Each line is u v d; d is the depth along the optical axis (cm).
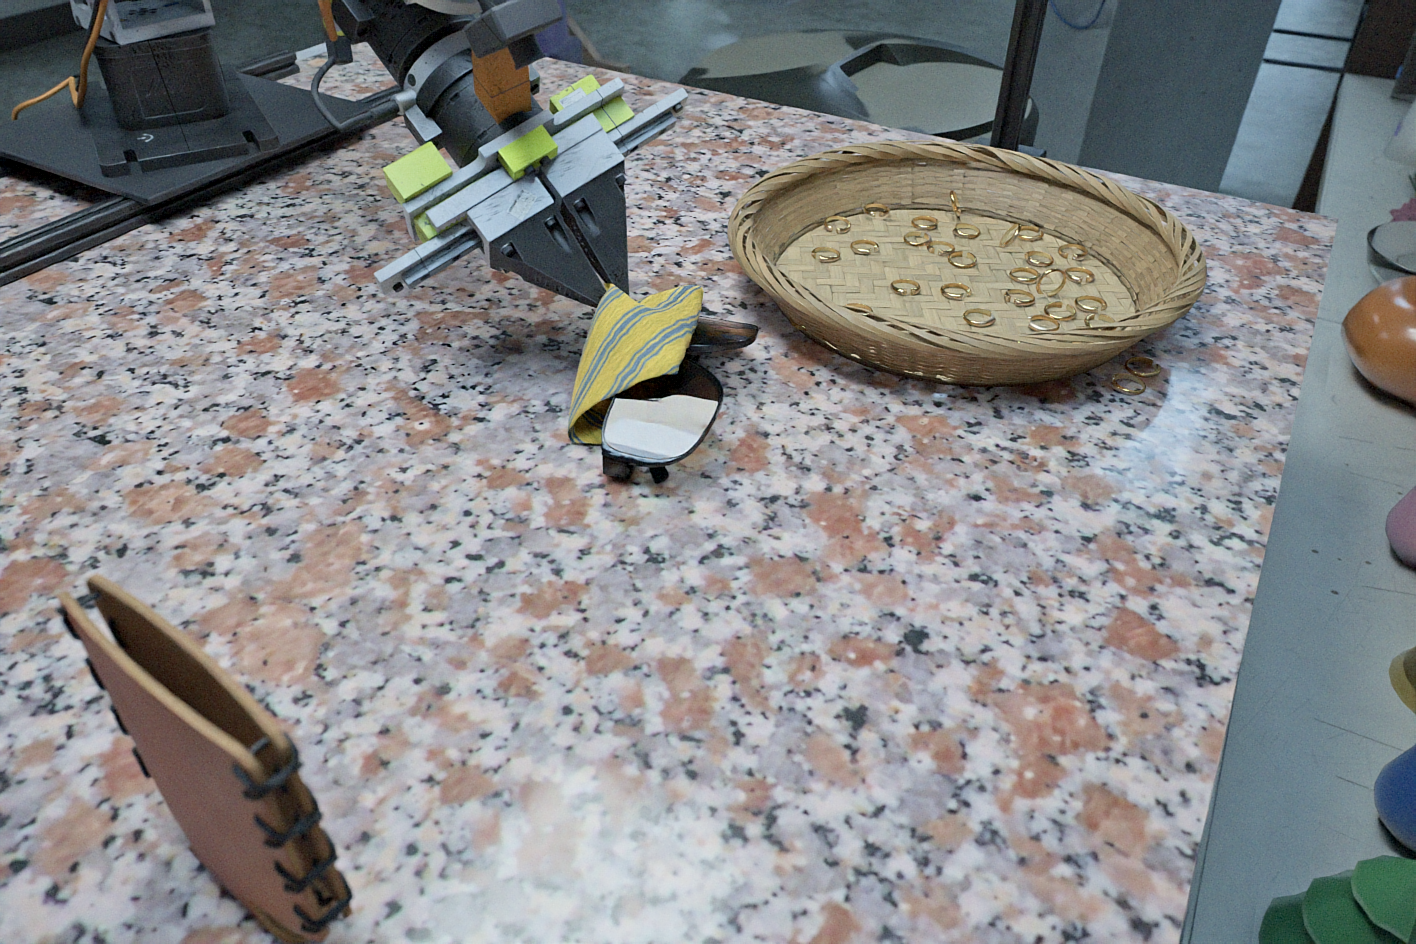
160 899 35.7
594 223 56.8
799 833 38.0
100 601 31.9
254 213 78.8
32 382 60.5
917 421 58.5
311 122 86.6
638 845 37.5
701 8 406.7
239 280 70.5
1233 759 72.3
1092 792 39.5
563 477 54.1
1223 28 219.0
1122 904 36.0
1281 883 65.0
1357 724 74.8
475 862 36.9
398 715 42.0
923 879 36.6
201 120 83.6
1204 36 218.4
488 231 54.6
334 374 61.5
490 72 52.6
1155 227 70.2
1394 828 65.1
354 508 52.0
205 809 30.7
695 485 53.7
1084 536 51.0
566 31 302.6
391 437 56.7
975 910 35.7
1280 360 64.0
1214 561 49.7
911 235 76.4
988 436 57.4
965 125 112.3
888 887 36.4
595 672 43.9
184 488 53.1
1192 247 67.7
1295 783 70.8
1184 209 81.3
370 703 42.4
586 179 56.1
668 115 59.3
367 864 36.8
